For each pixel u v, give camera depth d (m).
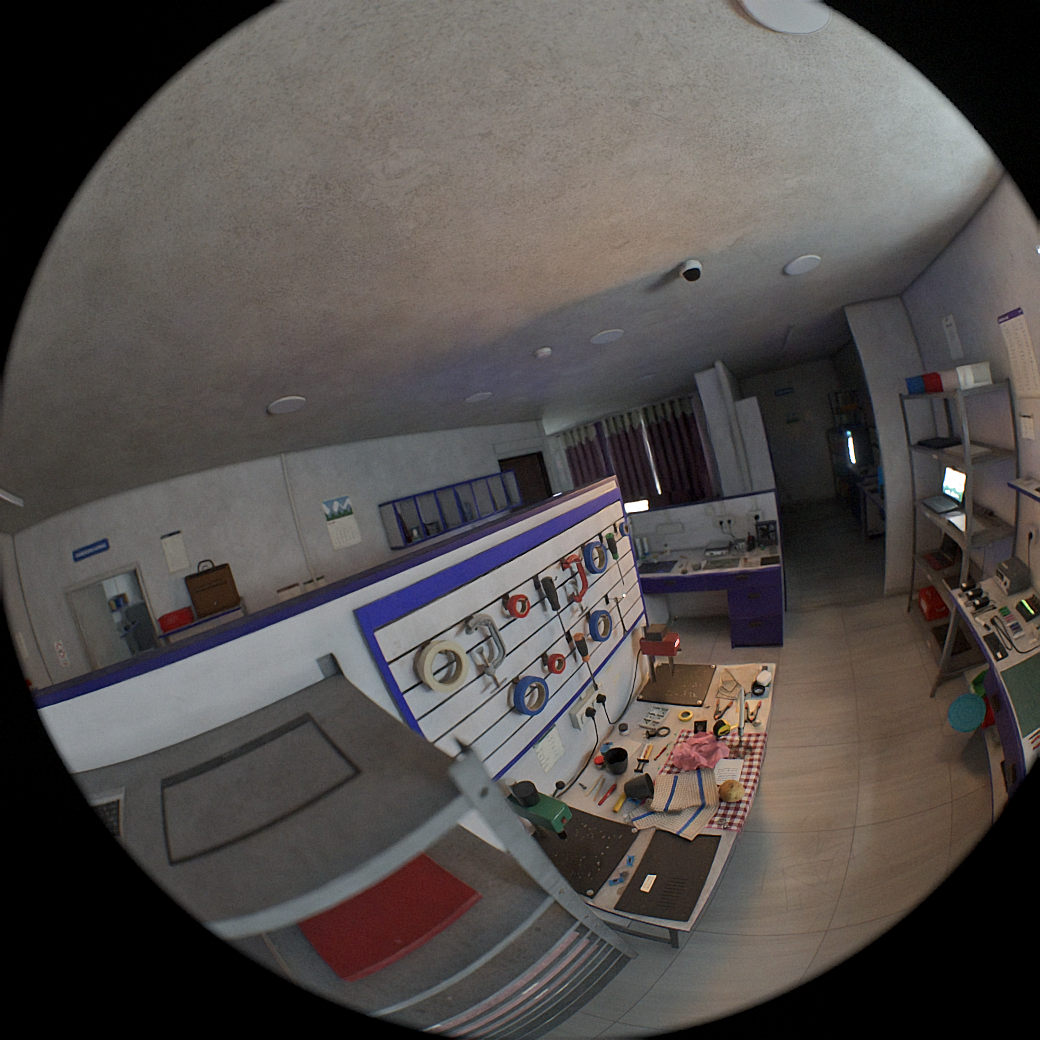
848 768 0.892
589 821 0.726
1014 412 0.492
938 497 1.400
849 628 1.974
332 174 0.409
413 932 0.148
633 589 1.448
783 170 0.561
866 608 2.065
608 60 0.268
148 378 0.595
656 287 1.454
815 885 0.355
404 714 0.579
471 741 0.685
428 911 0.199
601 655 1.176
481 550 0.865
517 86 0.329
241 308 0.659
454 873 0.298
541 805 0.633
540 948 0.194
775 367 5.048
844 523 3.903
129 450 0.849
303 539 2.429
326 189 0.442
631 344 2.386
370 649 0.570
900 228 0.656
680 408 6.462
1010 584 0.467
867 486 2.864
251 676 0.383
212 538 1.787
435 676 0.664
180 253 0.322
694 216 0.871
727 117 0.398
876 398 1.883
